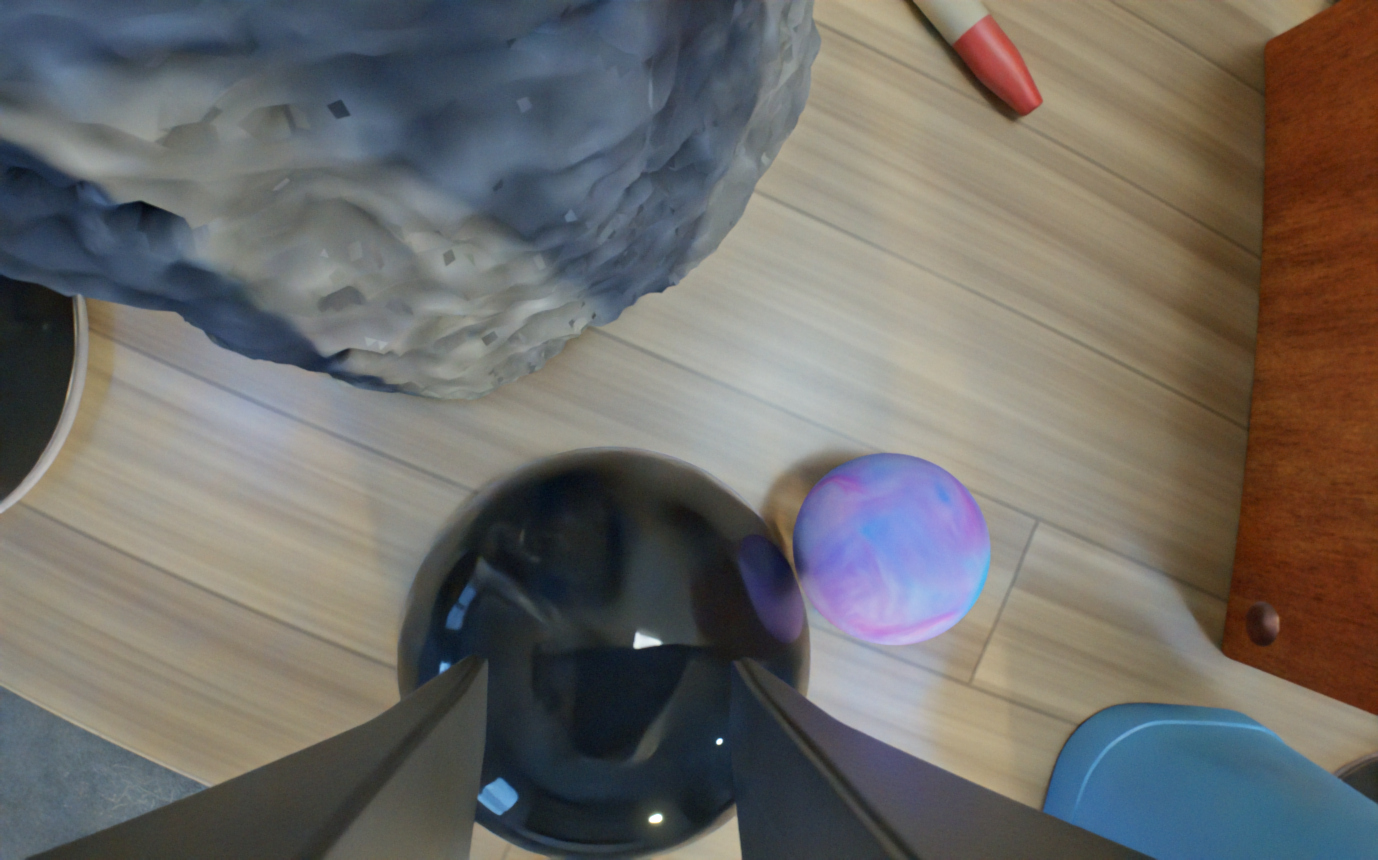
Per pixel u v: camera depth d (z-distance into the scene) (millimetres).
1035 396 161
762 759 83
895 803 57
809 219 155
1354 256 140
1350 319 140
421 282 63
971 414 160
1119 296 163
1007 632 162
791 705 82
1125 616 164
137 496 143
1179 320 164
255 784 55
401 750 65
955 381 159
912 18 157
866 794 59
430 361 81
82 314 140
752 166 91
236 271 55
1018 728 162
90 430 142
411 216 53
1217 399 166
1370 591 129
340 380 98
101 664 143
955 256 159
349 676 148
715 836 156
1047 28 160
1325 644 138
